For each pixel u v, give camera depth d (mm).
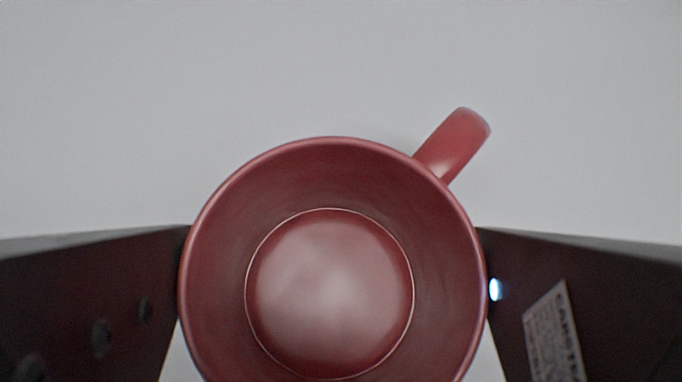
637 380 70
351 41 251
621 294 74
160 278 121
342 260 227
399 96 246
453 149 153
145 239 111
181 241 137
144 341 110
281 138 241
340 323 222
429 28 253
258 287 224
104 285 91
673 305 62
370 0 255
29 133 238
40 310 71
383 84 247
